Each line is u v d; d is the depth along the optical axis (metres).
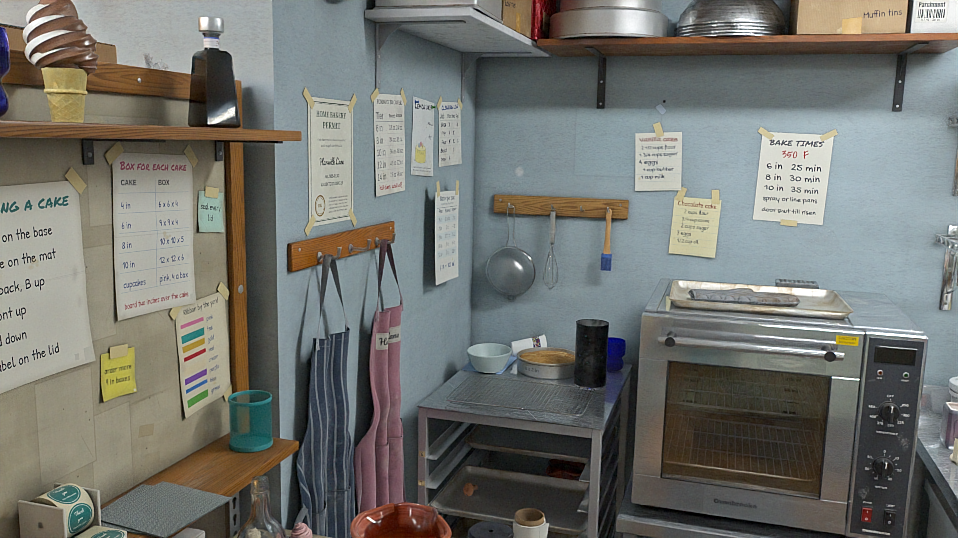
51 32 1.035
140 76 1.305
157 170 1.376
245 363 1.652
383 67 2.073
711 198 2.641
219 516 1.779
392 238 2.056
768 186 2.582
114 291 1.301
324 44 1.770
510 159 2.821
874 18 2.150
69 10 1.060
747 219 2.618
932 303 2.493
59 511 1.108
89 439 1.271
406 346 2.358
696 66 2.596
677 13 2.589
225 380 1.608
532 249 2.845
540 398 2.374
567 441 2.696
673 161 2.658
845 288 2.561
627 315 2.779
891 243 2.503
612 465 2.730
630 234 2.736
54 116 1.069
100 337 1.278
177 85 1.392
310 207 1.757
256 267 1.659
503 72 2.784
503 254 2.879
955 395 2.338
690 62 2.599
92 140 1.207
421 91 2.335
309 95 1.719
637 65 2.649
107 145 1.265
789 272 2.603
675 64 2.614
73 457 1.241
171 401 1.456
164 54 1.650
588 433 2.149
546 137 2.772
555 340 2.868
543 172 2.793
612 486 2.773
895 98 2.438
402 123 2.214
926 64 2.404
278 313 1.662
